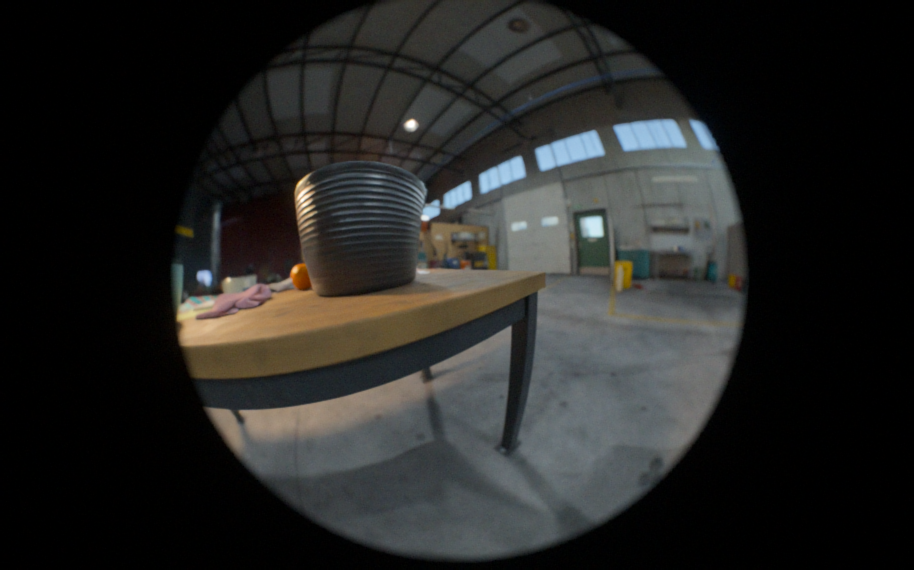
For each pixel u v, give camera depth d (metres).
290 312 0.145
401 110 3.968
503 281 0.279
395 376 0.175
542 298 2.682
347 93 2.340
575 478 0.191
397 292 0.254
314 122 2.853
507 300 0.267
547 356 1.103
